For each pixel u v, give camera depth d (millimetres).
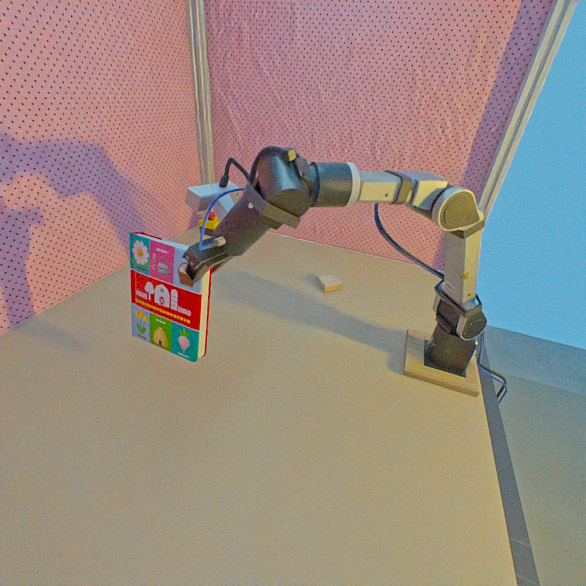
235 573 392
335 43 909
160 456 503
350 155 1042
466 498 489
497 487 507
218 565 397
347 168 403
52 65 661
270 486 480
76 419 543
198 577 386
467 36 810
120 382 614
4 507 429
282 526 438
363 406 615
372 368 702
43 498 442
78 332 718
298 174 381
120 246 942
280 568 400
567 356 2239
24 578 372
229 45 1004
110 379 618
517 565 426
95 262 875
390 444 554
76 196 778
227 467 498
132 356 672
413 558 420
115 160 856
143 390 604
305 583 390
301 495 473
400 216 1083
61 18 656
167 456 504
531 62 783
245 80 1038
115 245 924
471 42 813
